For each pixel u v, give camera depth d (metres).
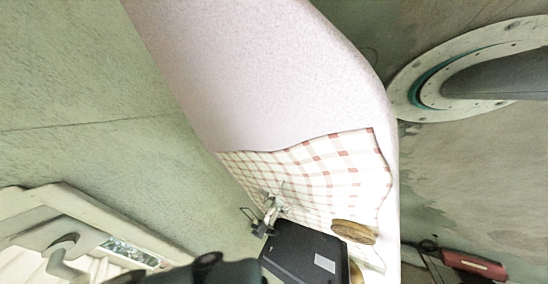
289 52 0.095
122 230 0.183
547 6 0.356
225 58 0.123
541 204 0.624
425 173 0.788
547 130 0.483
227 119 0.185
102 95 0.210
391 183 0.123
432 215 0.951
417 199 0.926
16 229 0.150
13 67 0.155
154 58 0.176
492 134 0.555
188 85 0.178
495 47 0.369
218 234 0.332
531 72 0.250
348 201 0.171
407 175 0.849
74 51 0.194
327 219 0.232
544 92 0.241
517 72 0.270
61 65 0.183
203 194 0.318
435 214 0.934
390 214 0.150
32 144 0.156
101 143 0.200
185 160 0.297
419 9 0.451
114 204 0.200
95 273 1.659
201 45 0.127
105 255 1.942
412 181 0.859
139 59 0.259
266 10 0.085
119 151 0.214
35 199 0.138
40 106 0.164
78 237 0.163
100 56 0.215
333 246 0.246
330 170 0.150
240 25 0.099
